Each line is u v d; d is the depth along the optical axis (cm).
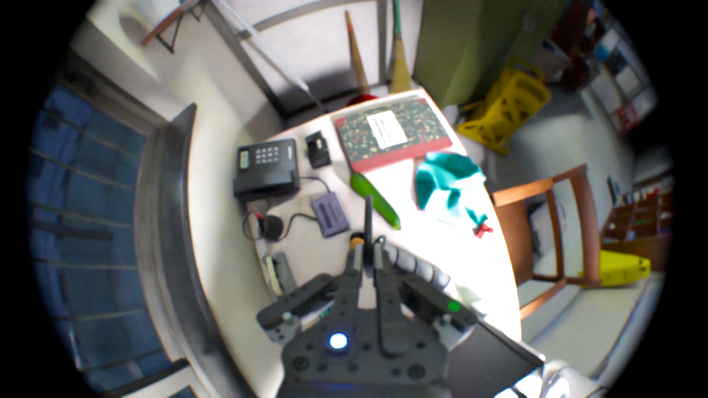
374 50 109.2
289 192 54.4
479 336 21.2
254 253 53.4
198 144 40.8
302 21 71.8
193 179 36.5
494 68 84.1
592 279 23.7
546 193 55.6
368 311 9.0
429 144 50.3
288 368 5.4
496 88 81.8
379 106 57.5
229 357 21.9
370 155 51.6
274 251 51.0
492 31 51.5
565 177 42.5
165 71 25.2
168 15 11.7
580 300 63.7
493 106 86.1
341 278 11.6
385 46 104.6
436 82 114.9
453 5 50.0
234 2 42.2
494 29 49.7
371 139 52.7
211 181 43.9
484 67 83.4
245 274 44.6
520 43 55.2
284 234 51.7
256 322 38.4
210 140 47.0
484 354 16.2
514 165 118.5
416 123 52.3
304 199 53.3
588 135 105.3
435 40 85.4
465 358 17.7
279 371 33.3
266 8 54.7
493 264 41.9
